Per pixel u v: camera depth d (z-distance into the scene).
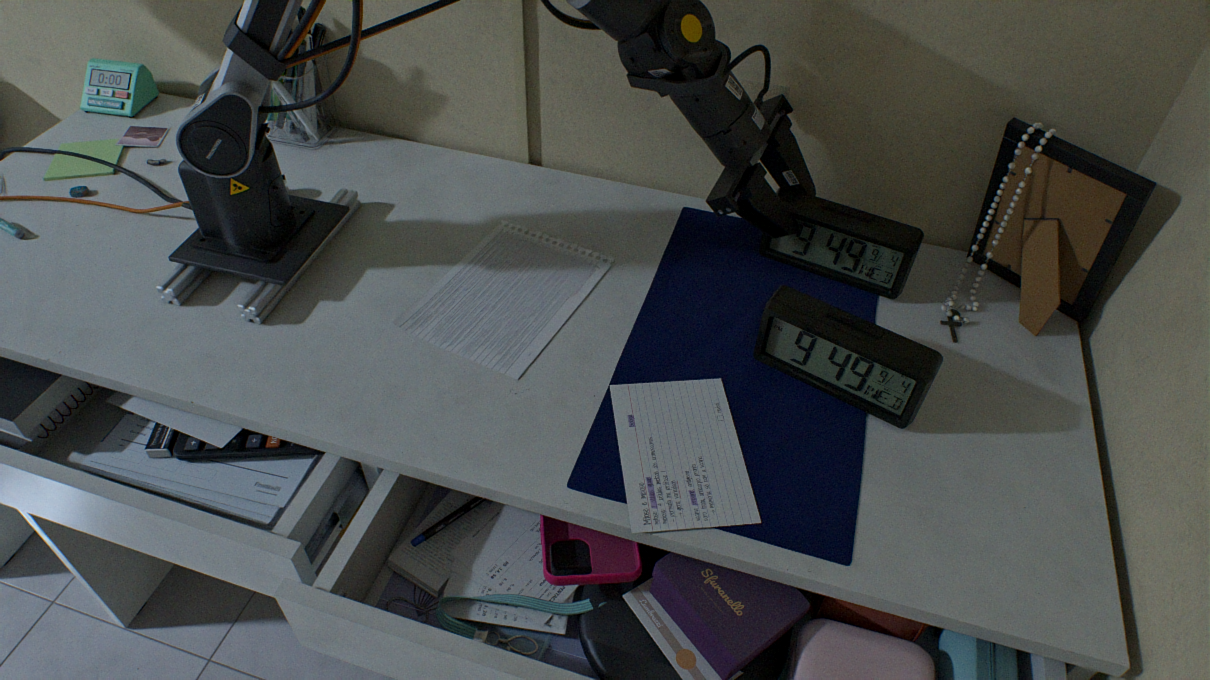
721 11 0.781
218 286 0.795
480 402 0.697
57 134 0.986
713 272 0.827
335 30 0.928
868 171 0.847
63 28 1.051
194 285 0.786
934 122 0.791
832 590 0.587
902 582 0.586
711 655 0.606
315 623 0.606
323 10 0.914
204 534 0.633
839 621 0.641
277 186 0.766
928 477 0.653
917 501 0.636
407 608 0.666
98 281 0.796
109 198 0.894
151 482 0.723
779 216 0.778
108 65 1.014
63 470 0.664
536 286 0.805
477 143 0.977
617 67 0.854
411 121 0.984
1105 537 0.616
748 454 0.664
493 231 0.866
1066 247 0.748
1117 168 0.663
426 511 0.733
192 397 0.693
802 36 0.773
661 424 0.682
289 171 0.940
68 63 1.092
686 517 0.618
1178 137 0.688
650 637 0.630
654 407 0.696
